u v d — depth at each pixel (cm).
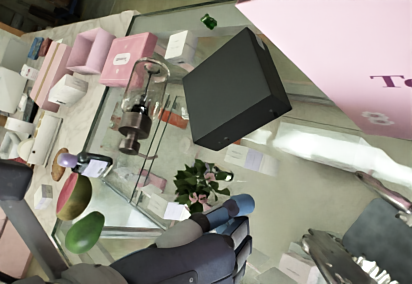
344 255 25.2
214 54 39.5
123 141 45.3
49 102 90.5
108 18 84.8
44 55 122.3
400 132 24.7
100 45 74.3
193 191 37.0
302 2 11.3
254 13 13.1
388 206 24.2
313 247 21.9
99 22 89.1
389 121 22.6
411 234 22.7
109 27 82.3
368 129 26.6
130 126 45.2
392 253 23.1
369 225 24.8
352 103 21.0
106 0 365.7
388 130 25.1
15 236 287.6
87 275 14.2
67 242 51.9
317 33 13.2
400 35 11.6
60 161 52.9
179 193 38.7
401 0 9.7
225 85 36.4
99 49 74.2
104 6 364.5
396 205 17.2
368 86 17.3
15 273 295.2
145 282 15.9
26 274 303.3
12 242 286.9
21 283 12.5
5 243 282.7
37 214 81.0
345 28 12.2
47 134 85.6
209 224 20.8
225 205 22.2
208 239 19.4
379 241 24.0
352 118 24.6
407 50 12.5
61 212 56.6
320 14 11.8
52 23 505.5
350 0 10.4
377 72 15.2
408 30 11.2
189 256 17.9
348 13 11.2
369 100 19.5
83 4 430.2
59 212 57.0
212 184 36.8
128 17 75.2
